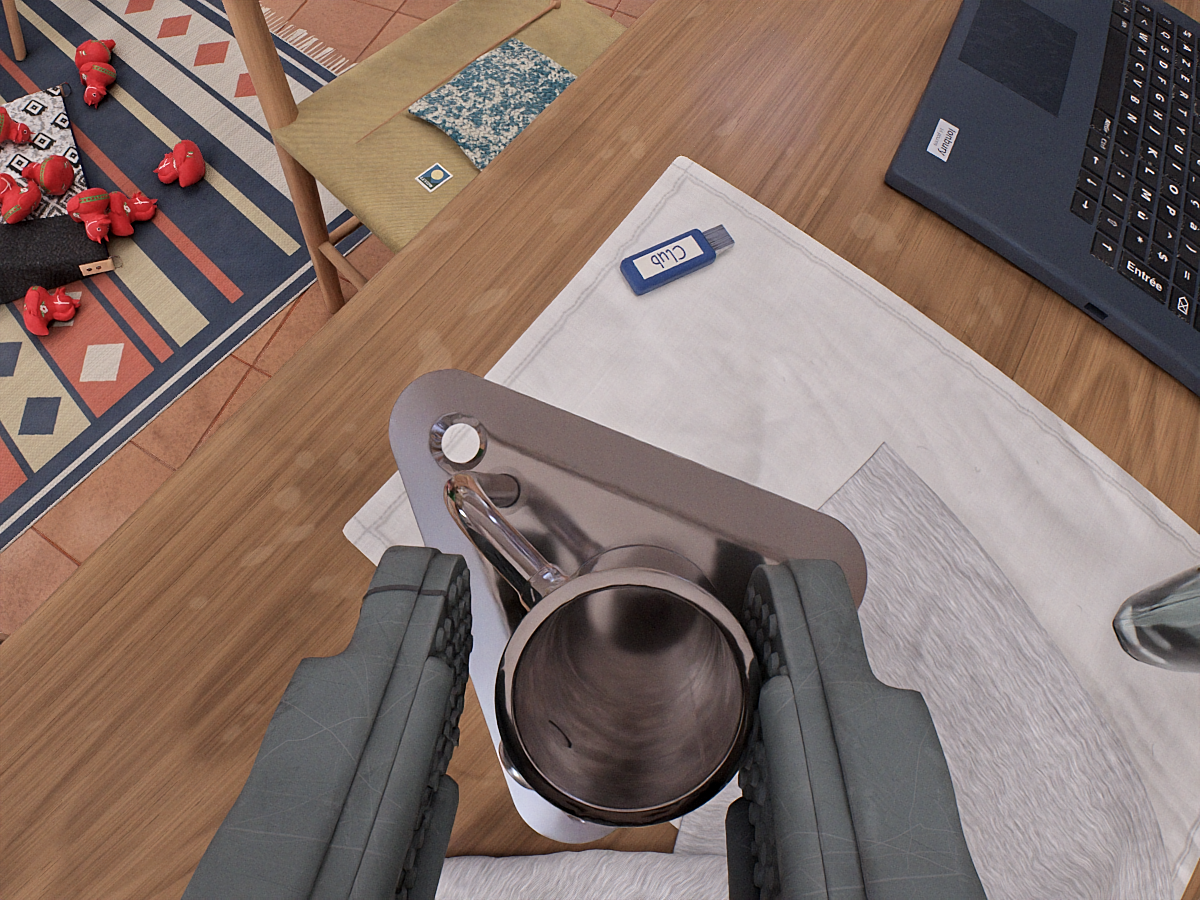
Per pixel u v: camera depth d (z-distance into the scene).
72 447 1.203
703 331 0.341
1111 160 0.324
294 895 0.056
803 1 0.428
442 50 0.850
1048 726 0.231
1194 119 0.325
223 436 0.356
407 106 0.802
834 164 0.371
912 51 0.399
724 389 0.327
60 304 1.285
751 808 0.076
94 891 0.270
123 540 0.340
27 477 1.190
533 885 0.240
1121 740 0.220
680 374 0.334
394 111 0.818
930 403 0.305
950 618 0.261
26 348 1.303
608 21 0.837
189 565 0.331
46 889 0.272
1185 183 0.309
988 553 0.271
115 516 1.142
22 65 1.665
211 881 0.059
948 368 0.310
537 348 0.350
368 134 0.790
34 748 0.301
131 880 0.271
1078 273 0.301
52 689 0.313
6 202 1.276
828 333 0.329
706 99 0.402
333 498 0.335
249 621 0.316
